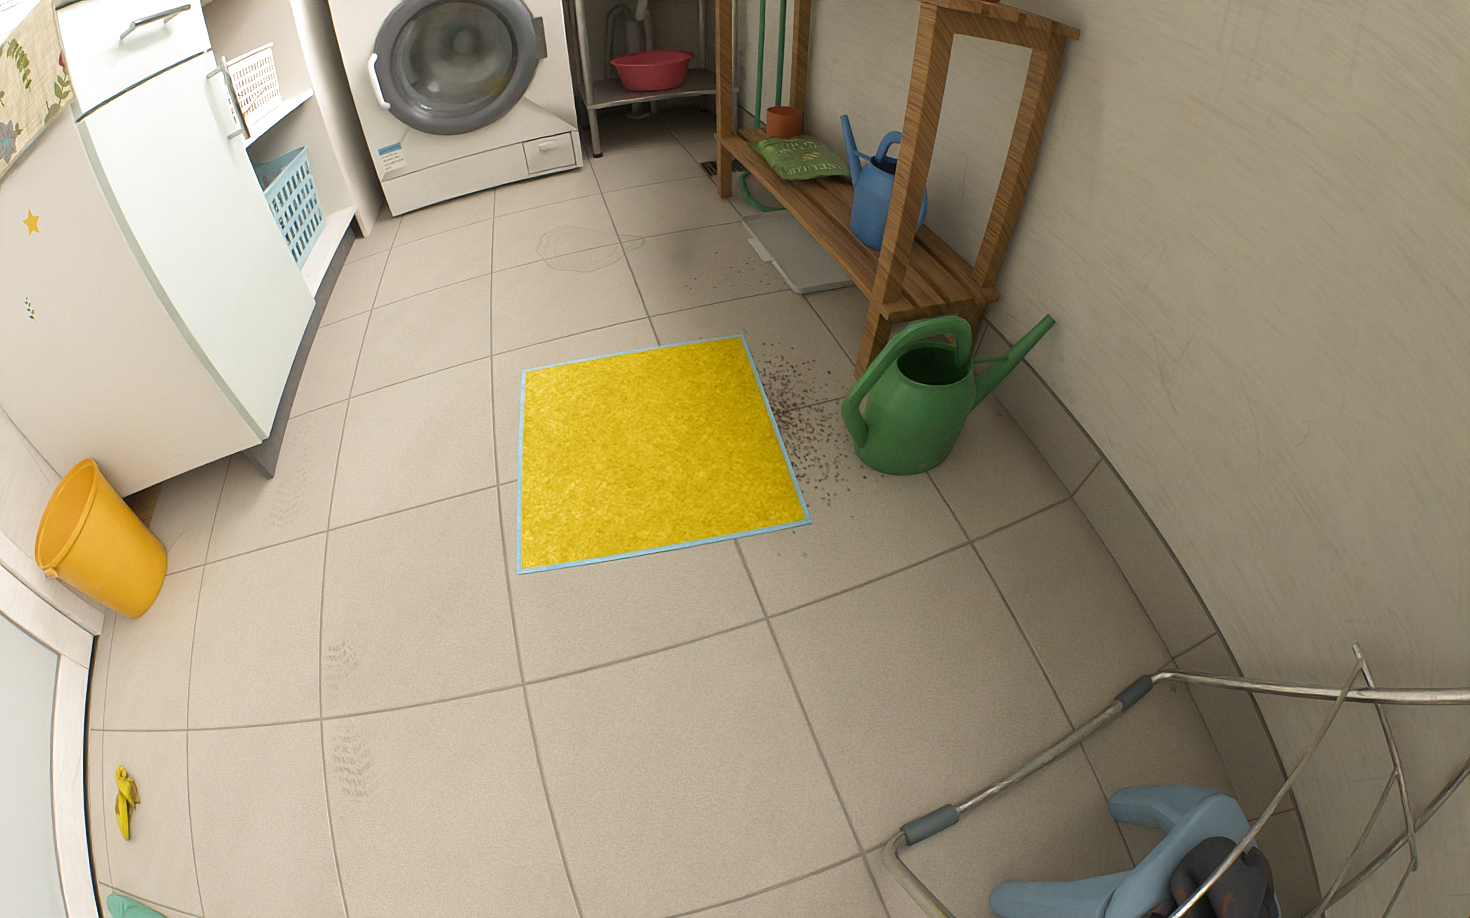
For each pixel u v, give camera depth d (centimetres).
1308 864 22.3
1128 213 49.5
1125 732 49.0
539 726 53.7
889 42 79.3
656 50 151.2
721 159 121.0
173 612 57.0
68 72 15.1
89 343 39.7
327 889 37.1
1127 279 53.1
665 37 164.4
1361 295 22.9
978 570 65.2
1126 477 61.1
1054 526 68.8
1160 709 49.9
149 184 37.4
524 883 42.0
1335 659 28.2
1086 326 62.4
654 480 74.8
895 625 61.1
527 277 108.4
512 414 83.3
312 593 62.3
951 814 44.4
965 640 59.3
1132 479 60.0
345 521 70.2
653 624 61.9
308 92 87.9
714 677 57.8
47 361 35.8
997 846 43.1
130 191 33.7
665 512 71.5
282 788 44.2
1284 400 35.0
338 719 51.5
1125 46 38.7
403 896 38.8
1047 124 56.1
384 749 50.0
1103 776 46.1
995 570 65.1
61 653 39.1
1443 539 15.2
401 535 69.0
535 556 67.3
